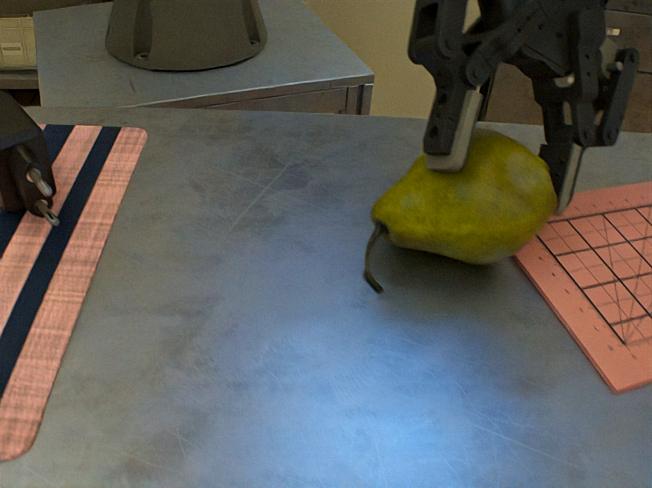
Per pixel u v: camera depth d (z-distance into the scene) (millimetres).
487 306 309
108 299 297
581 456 248
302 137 414
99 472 231
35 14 1020
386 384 271
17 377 258
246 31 935
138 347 277
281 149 402
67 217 338
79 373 264
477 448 249
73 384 260
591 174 404
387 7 1515
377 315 301
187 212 350
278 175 381
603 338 293
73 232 329
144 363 271
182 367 271
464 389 271
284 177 379
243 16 917
